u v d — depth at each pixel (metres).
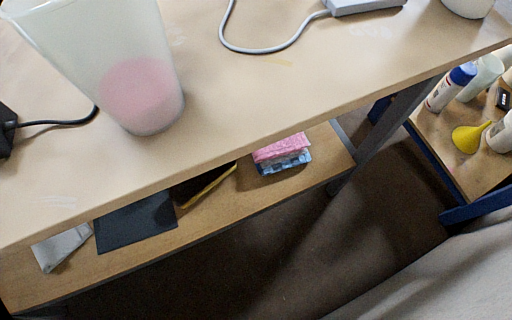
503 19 0.276
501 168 0.766
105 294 0.791
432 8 0.275
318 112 0.212
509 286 0.332
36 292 0.514
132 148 0.198
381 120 0.498
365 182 0.959
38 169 0.190
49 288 0.520
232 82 0.225
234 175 0.641
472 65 0.690
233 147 0.198
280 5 0.270
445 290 0.483
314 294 0.800
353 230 0.885
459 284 0.469
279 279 0.820
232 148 0.198
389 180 0.962
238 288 0.808
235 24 0.257
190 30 0.254
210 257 0.848
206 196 0.618
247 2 0.273
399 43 0.248
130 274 0.820
